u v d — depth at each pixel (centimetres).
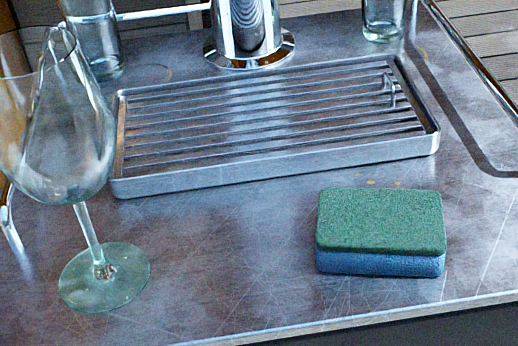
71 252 52.1
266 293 47.3
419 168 56.7
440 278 47.1
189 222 53.7
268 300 46.8
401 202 49.0
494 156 57.2
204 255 50.7
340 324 45.2
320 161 56.3
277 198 55.2
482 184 54.5
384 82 62.6
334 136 57.9
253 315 45.8
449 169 56.3
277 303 46.5
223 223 53.3
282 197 55.2
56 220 55.2
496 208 52.2
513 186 54.0
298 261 49.4
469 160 57.1
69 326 46.3
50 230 54.3
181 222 53.8
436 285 46.6
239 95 67.5
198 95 64.9
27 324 46.8
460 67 69.0
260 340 45.2
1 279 50.4
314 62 72.1
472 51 62.8
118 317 46.6
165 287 48.5
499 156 57.2
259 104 62.8
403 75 65.2
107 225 54.2
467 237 50.0
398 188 54.9
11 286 49.7
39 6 96.4
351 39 75.5
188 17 103.6
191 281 48.7
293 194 55.4
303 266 49.0
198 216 54.2
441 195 53.9
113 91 70.7
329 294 46.7
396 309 45.3
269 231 52.2
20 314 47.5
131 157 58.1
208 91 67.4
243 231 52.4
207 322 45.7
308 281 47.8
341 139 60.4
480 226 50.8
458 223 51.2
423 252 45.4
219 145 58.5
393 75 65.3
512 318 48.3
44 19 97.8
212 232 52.6
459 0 258.7
